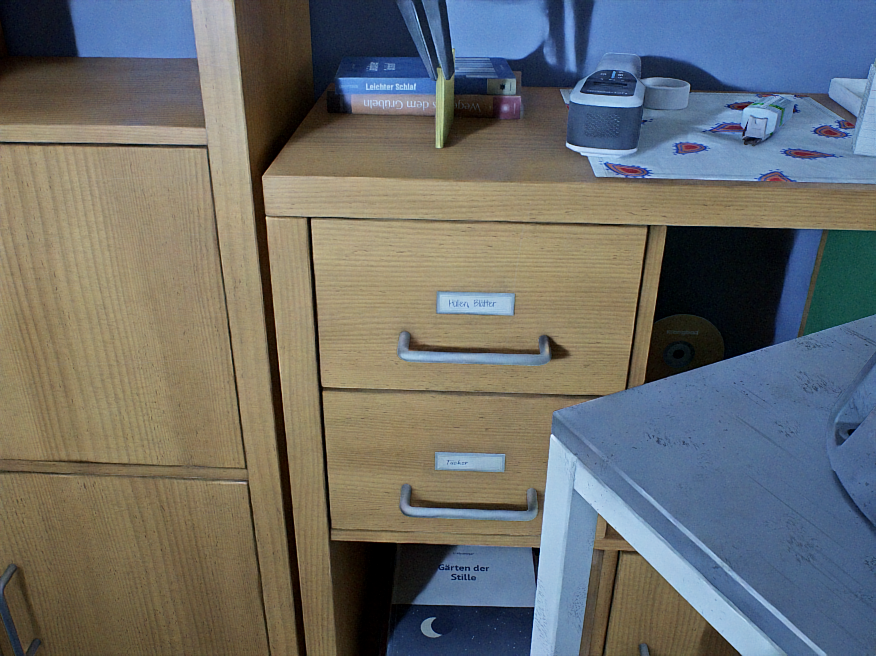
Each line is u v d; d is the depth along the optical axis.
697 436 0.446
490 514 0.806
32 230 0.771
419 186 0.690
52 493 0.921
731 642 0.369
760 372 0.506
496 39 1.005
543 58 1.013
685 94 0.904
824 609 0.339
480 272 0.729
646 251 0.722
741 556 0.366
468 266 0.727
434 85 0.853
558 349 0.762
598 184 0.683
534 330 0.754
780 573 0.357
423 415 0.803
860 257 0.892
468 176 0.695
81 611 1.009
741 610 0.357
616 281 0.728
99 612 1.008
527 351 0.765
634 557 0.878
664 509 0.394
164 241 0.771
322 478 0.839
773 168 0.722
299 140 0.788
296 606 0.999
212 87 0.698
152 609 1.001
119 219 0.762
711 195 0.683
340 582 0.976
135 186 0.747
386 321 0.756
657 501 0.399
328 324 0.760
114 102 0.801
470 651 1.092
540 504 0.849
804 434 0.449
